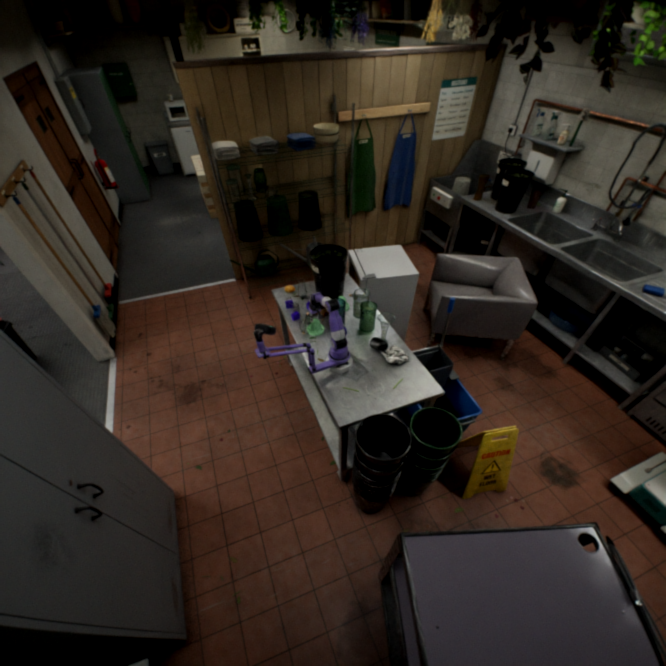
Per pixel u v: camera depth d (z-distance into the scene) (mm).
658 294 2318
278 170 3385
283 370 3054
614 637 965
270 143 2901
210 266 4317
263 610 1844
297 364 2843
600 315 2623
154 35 5547
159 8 5343
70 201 3415
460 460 2424
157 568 1682
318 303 1968
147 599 1488
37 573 939
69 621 993
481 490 2214
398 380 1891
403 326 3084
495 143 3749
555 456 2435
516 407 2733
